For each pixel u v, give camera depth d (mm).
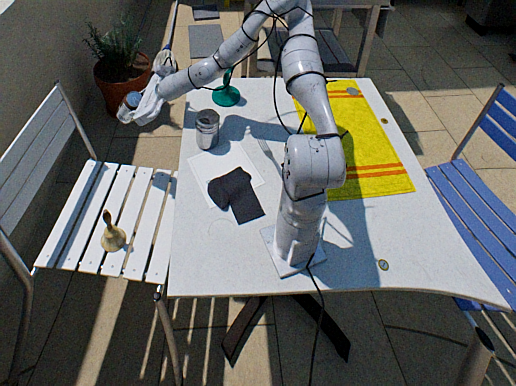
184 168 961
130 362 1132
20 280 920
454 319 1274
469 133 1324
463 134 2034
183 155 998
